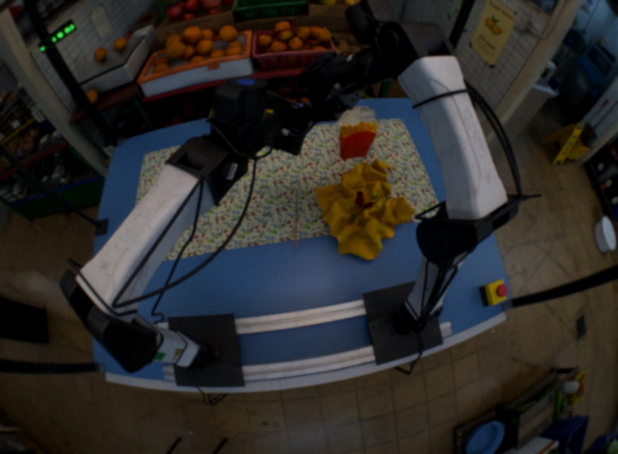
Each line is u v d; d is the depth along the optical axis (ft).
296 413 3.459
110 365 1.698
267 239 2.362
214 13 2.726
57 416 2.332
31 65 1.389
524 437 2.171
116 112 3.925
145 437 2.845
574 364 3.335
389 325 1.892
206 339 1.818
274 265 2.265
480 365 3.746
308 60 3.001
